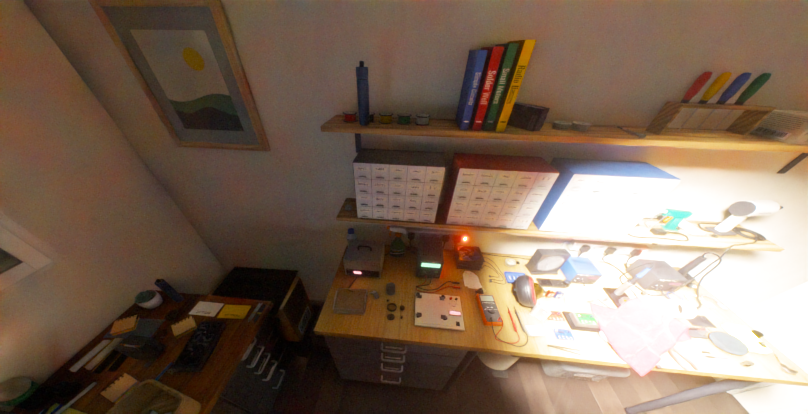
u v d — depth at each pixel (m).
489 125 0.742
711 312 1.057
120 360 0.949
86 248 0.987
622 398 1.482
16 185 0.796
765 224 1.057
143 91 0.935
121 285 1.124
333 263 1.581
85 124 0.948
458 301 1.070
